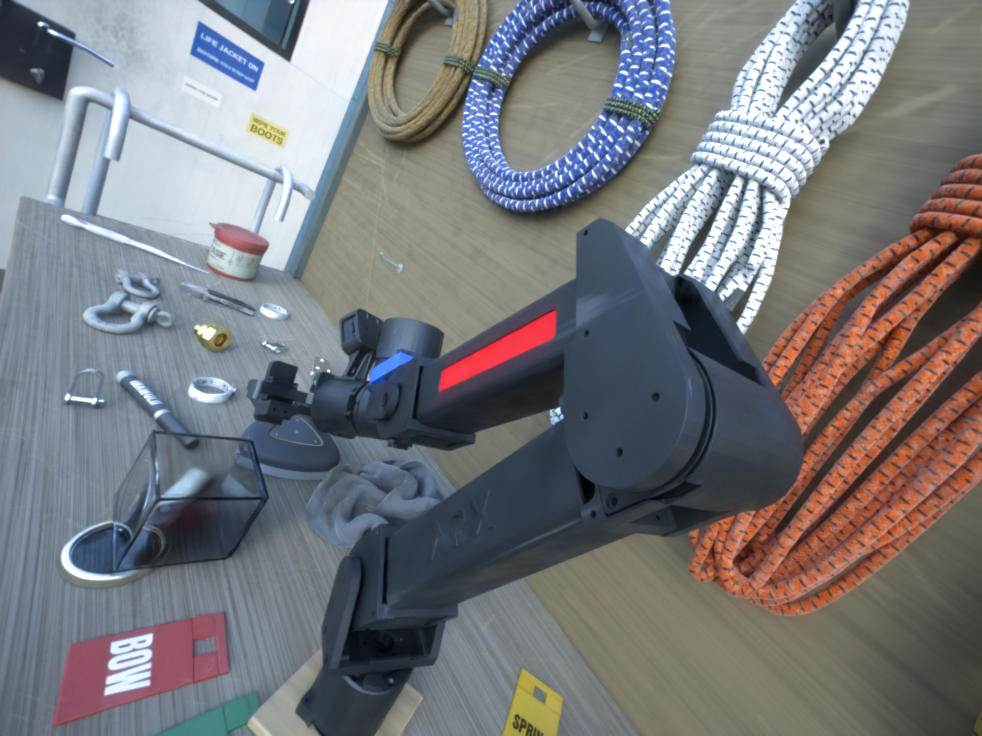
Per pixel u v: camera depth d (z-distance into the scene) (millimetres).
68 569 342
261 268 1119
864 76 375
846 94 379
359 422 428
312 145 2043
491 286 712
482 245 741
